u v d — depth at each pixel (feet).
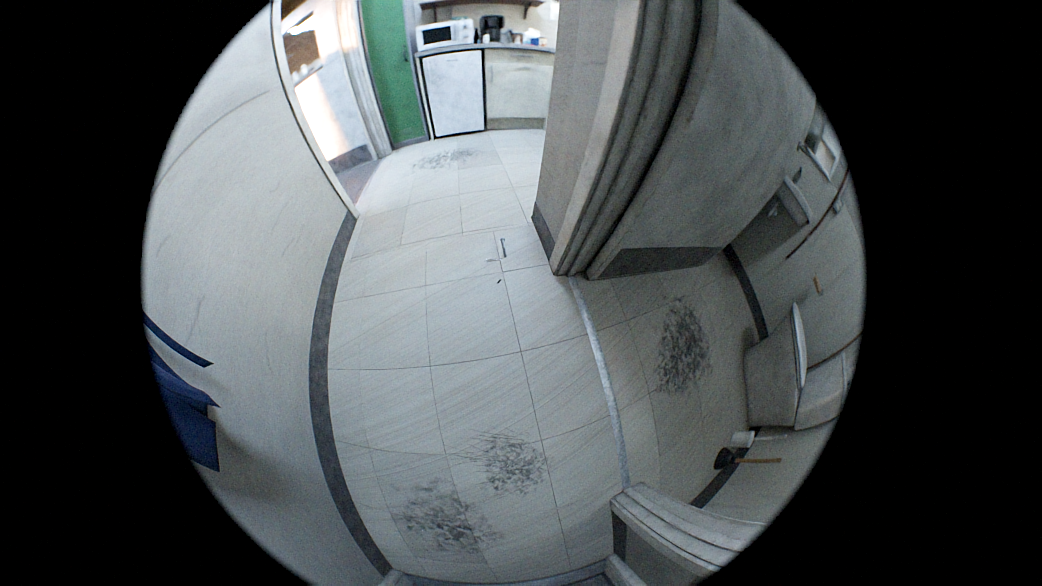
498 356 1.873
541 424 1.516
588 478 1.143
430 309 2.113
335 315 2.015
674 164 0.779
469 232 2.684
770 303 1.285
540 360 1.848
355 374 1.667
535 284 2.279
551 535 0.713
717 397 1.292
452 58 2.504
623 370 1.742
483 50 2.599
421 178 3.508
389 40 1.463
